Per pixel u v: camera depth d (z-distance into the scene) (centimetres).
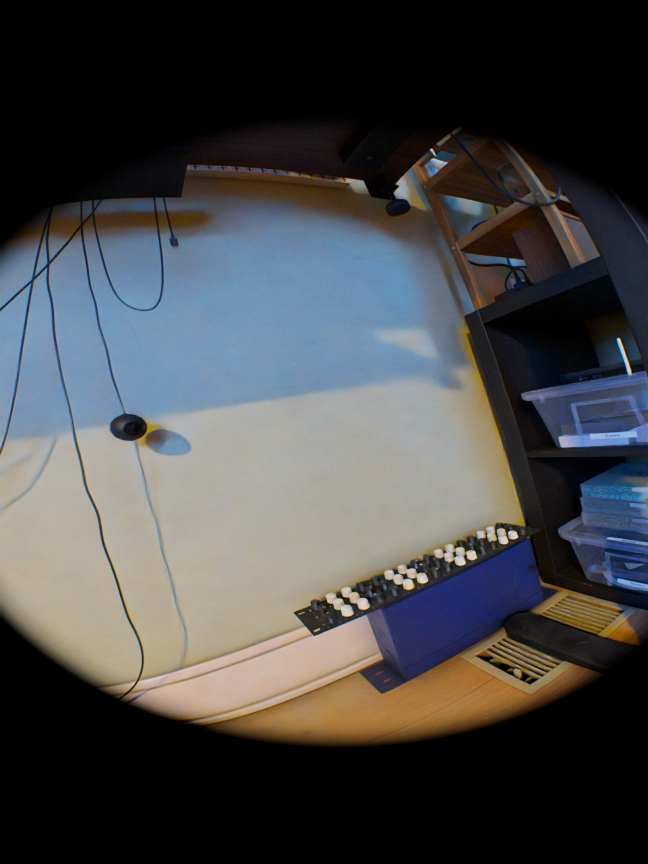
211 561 51.5
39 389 44.5
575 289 52.2
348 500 61.9
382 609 51.1
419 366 71.9
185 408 52.5
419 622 53.1
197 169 54.4
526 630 54.6
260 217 61.0
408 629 52.2
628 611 54.0
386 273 71.3
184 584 49.4
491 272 85.6
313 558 58.1
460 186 70.2
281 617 54.6
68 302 46.9
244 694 48.8
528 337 73.7
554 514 71.0
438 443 71.7
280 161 54.9
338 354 64.4
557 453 62.9
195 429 52.8
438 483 70.5
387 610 51.0
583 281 49.2
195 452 52.4
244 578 53.1
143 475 49.1
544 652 49.8
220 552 52.2
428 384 72.3
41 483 43.5
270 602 54.2
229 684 48.2
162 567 48.5
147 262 52.1
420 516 67.9
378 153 52.9
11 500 41.6
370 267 69.8
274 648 52.7
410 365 71.0
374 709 45.5
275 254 61.4
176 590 48.8
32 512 42.5
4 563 39.9
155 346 51.6
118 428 42.0
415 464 68.7
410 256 74.7
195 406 53.2
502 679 46.3
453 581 56.7
